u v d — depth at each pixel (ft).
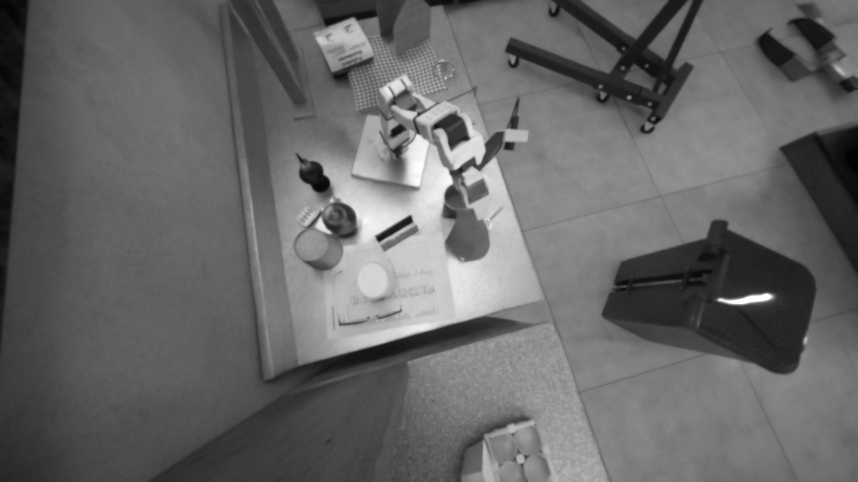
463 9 6.029
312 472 0.652
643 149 5.304
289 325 1.925
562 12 6.049
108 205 0.988
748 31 6.001
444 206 2.194
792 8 6.168
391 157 2.114
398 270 2.072
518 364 1.749
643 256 4.298
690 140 5.363
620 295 4.351
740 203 5.076
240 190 1.863
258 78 2.444
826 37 5.720
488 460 1.523
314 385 1.768
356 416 0.963
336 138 2.319
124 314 0.951
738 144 5.358
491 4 6.072
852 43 5.965
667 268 3.717
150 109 1.281
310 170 1.934
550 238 4.873
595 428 4.199
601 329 4.532
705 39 5.934
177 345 1.120
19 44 0.806
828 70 5.632
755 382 4.380
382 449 0.682
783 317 2.862
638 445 4.155
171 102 1.426
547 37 5.887
